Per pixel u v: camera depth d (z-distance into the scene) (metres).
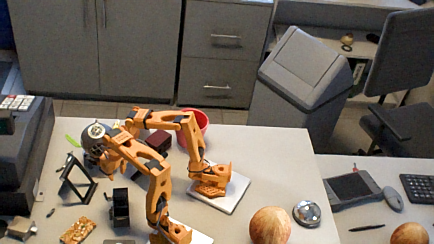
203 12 2.569
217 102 3.028
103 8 2.464
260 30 2.673
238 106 3.064
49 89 2.863
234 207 1.362
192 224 1.307
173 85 2.907
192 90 2.944
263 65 2.337
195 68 2.828
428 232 1.612
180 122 1.231
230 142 1.561
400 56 2.298
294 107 2.266
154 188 1.103
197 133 1.282
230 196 1.378
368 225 1.601
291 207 1.396
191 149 1.270
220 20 2.610
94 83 2.855
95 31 2.606
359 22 3.150
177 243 1.161
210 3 2.534
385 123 2.159
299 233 1.332
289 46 2.288
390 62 2.293
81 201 1.302
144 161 1.451
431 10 2.217
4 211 1.236
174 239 1.171
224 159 1.501
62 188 1.338
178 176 1.426
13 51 3.249
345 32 3.142
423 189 1.725
